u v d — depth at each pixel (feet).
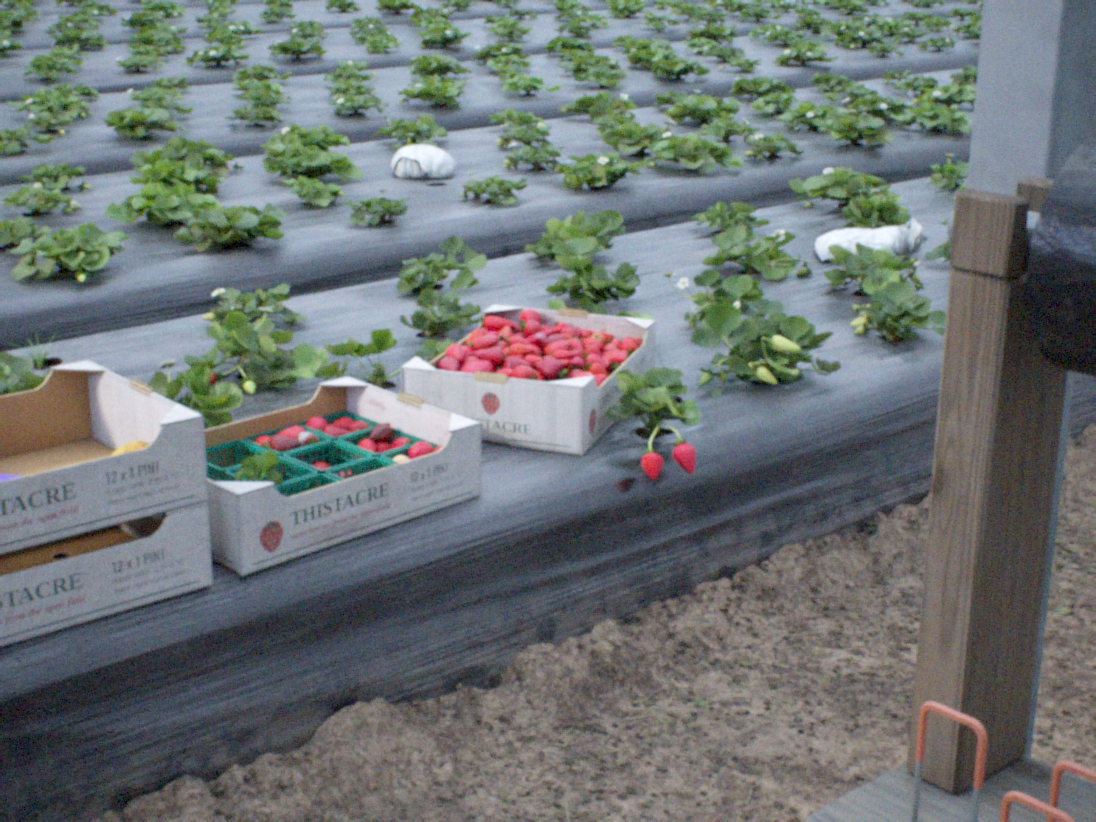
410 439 9.066
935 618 3.016
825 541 10.245
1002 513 2.931
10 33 29.783
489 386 9.495
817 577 10.005
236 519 7.751
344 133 20.984
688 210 17.234
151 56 26.694
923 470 10.955
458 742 8.190
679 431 9.917
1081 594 10.087
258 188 16.929
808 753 8.247
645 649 9.084
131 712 7.338
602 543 9.144
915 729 3.104
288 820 7.522
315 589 7.974
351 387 9.400
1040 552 3.055
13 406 8.034
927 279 13.537
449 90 22.317
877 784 3.110
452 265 12.878
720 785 7.950
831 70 27.159
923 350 11.557
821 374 10.611
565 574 8.958
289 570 7.971
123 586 7.413
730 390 10.696
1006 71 3.447
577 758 8.193
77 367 8.124
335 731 7.890
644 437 9.837
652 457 9.244
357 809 7.702
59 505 7.110
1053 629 9.612
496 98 23.293
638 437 9.772
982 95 3.501
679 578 9.476
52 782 7.080
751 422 10.102
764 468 9.984
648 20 32.695
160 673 7.439
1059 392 2.962
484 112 22.476
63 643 7.225
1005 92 3.459
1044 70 3.382
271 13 33.446
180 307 13.471
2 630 7.083
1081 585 10.221
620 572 9.206
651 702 8.744
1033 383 2.895
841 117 20.751
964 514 2.921
